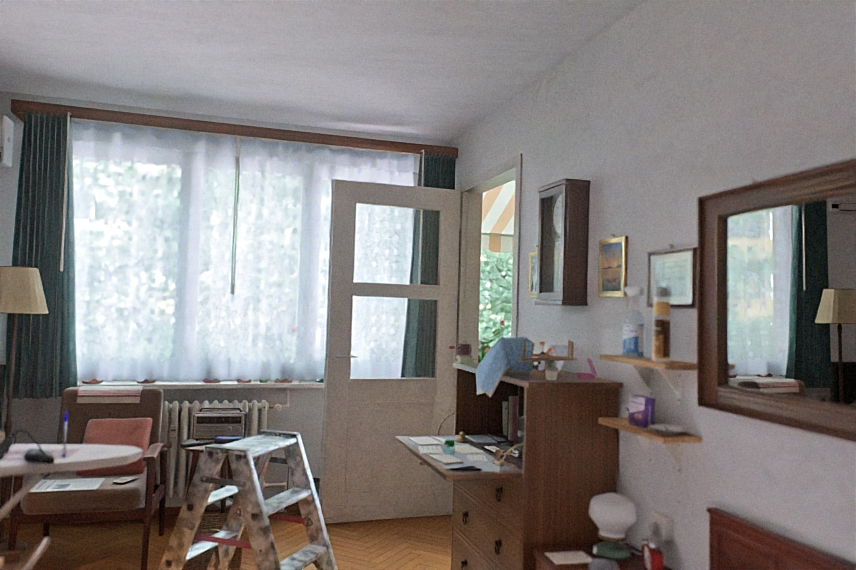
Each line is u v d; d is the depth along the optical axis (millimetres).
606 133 2919
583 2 2720
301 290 4462
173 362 4232
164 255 4253
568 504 2635
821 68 1883
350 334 4332
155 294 4246
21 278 3696
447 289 4556
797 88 1956
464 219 4626
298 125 4668
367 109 4251
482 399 3400
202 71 3668
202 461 2827
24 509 3356
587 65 3103
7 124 4055
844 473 1763
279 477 4563
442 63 3424
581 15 2837
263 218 4441
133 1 2854
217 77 3755
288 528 4180
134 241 4223
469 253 4630
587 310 3006
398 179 4886
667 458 2437
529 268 3558
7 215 4154
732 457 2135
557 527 2619
